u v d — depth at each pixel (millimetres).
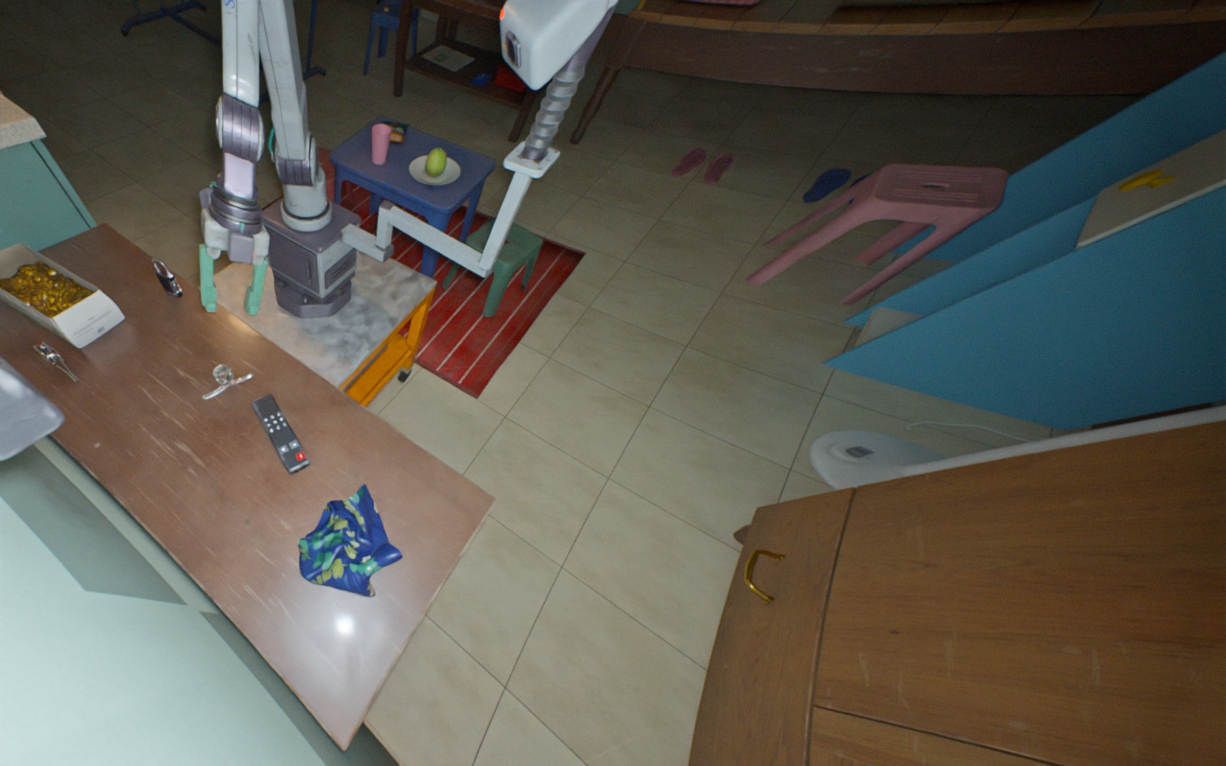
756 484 1346
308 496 638
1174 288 1236
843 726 759
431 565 586
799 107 2504
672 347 1645
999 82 1786
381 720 992
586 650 1084
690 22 1982
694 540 1245
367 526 582
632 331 1690
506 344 1642
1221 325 1251
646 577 1184
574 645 1088
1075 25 1686
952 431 1459
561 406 1489
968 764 658
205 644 387
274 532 606
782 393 1531
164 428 698
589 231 2037
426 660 1056
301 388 751
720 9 1988
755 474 1364
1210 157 1215
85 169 2192
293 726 412
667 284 1835
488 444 1397
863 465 1356
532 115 2621
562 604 1137
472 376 1552
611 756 985
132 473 653
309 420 714
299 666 519
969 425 1463
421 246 1970
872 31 1808
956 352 1433
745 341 1659
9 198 883
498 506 1278
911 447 1402
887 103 2453
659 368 1589
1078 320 1312
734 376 1570
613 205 2142
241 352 794
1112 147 1607
